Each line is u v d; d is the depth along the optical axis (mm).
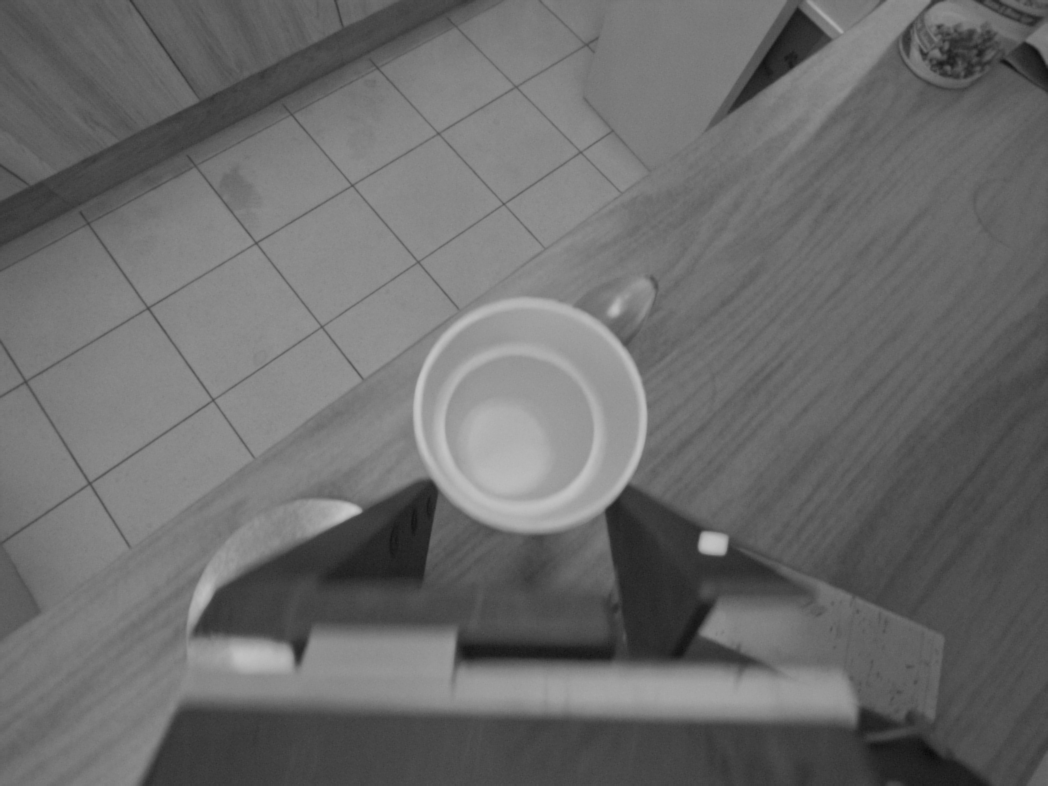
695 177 321
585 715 59
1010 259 323
